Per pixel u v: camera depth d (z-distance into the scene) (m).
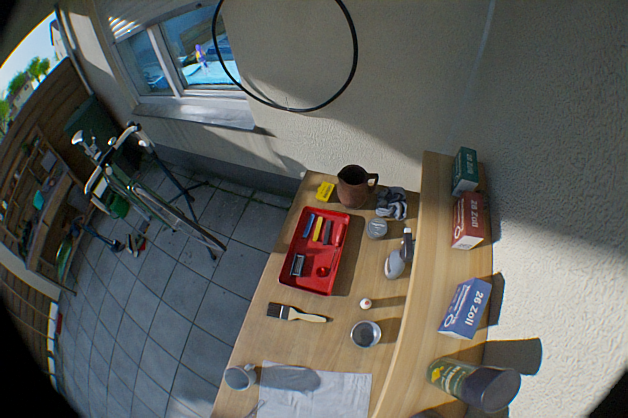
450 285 0.342
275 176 1.653
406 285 0.727
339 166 1.336
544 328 0.143
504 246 0.334
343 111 1.009
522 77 0.339
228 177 1.941
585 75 0.148
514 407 0.087
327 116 1.059
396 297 0.701
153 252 1.528
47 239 0.916
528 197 0.294
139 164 2.234
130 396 0.507
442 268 0.365
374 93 0.887
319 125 1.121
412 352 0.273
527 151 0.318
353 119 1.029
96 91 1.547
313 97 0.992
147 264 1.446
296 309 0.690
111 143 0.681
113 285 1.237
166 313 1.196
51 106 0.954
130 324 1.040
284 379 0.513
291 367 0.546
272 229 1.711
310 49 0.805
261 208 1.833
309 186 1.025
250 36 0.809
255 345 0.594
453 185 0.463
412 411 0.194
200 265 1.497
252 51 0.869
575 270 0.135
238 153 1.558
